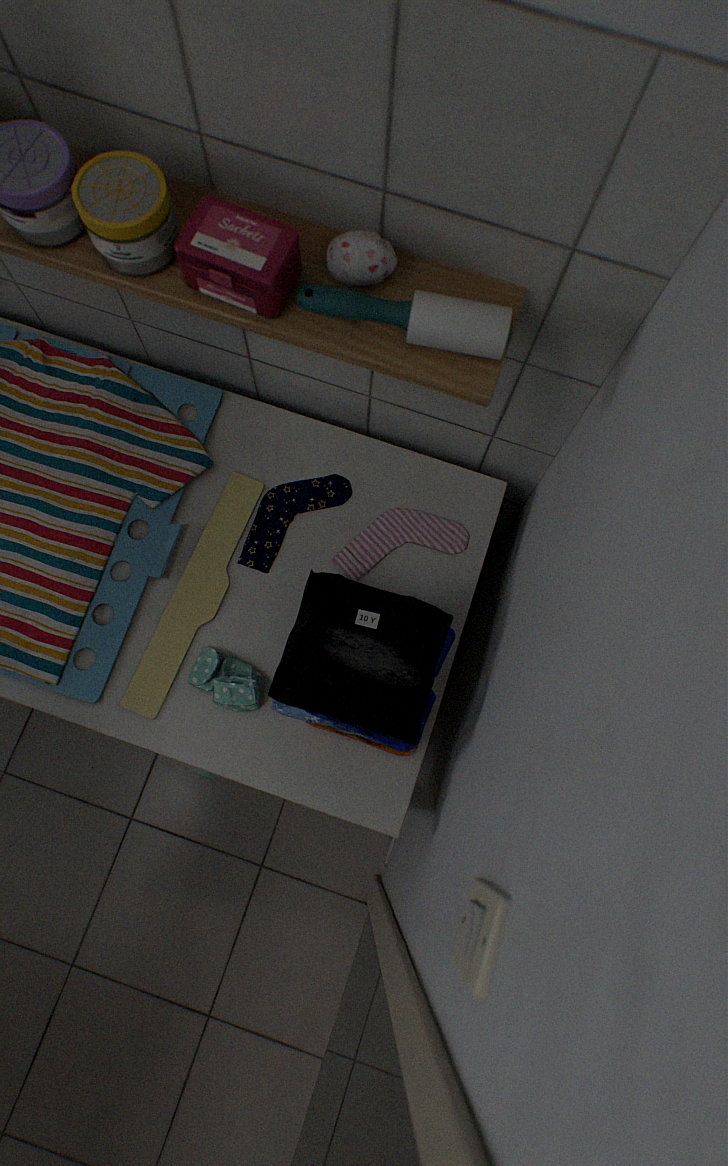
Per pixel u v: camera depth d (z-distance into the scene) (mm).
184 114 714
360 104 639
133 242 739
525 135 615
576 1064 347
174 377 1184
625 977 326
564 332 828
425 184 697
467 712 1125
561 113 586
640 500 557
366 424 1195
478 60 569
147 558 1102
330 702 962
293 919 1647
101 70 699
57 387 1166
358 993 1613
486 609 1327
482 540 1139
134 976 1603
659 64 529
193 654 1074
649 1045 288
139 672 1059
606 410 813
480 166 658
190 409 1178
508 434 1077
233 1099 1550
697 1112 246
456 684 1409
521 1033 432
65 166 709
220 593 1095
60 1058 1557
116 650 1063
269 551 1115
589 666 546
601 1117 308
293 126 684
